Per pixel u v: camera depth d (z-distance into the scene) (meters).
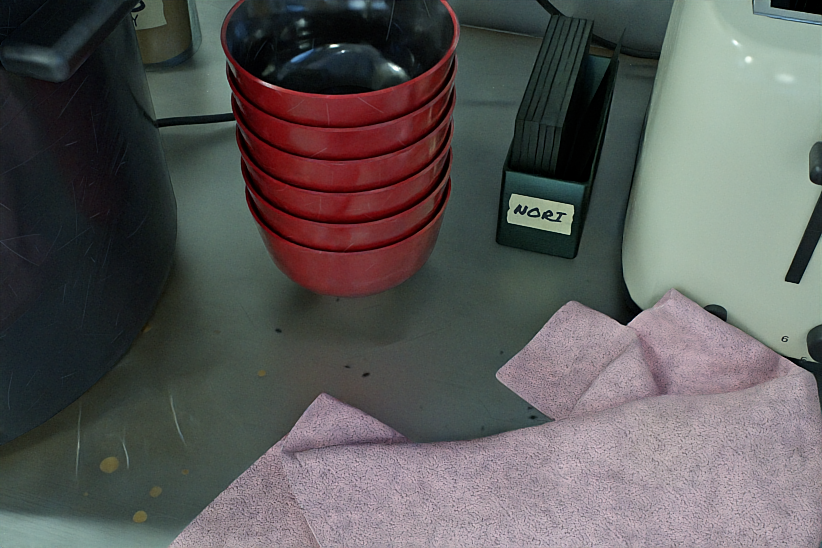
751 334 0.508
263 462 0.481
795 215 0.448
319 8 0.506
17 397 0.456
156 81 0.712
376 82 0.515
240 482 0.473
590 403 0.489
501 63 0.731
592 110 0.616
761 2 0.432
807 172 0.431
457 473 0.458
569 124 0.578
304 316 0.552
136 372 0.523
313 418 0.490
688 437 0.457
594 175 0.594
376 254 0.495
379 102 0.425
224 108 0.689
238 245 0.592
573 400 0.506
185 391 0.515
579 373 0.516
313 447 0.484
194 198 0.622
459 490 0.452
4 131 0.377
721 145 0.438
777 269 0.473
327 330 0.545
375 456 0.465
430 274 0.576
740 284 0.486
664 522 0.441
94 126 0.429
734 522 0.440
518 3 0.740
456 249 0.591
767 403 0.467
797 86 0.409
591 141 0.552
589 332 0.526
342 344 0.538
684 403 0.473
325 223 0.477
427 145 0.463
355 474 0.461
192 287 0.568
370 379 0.521
